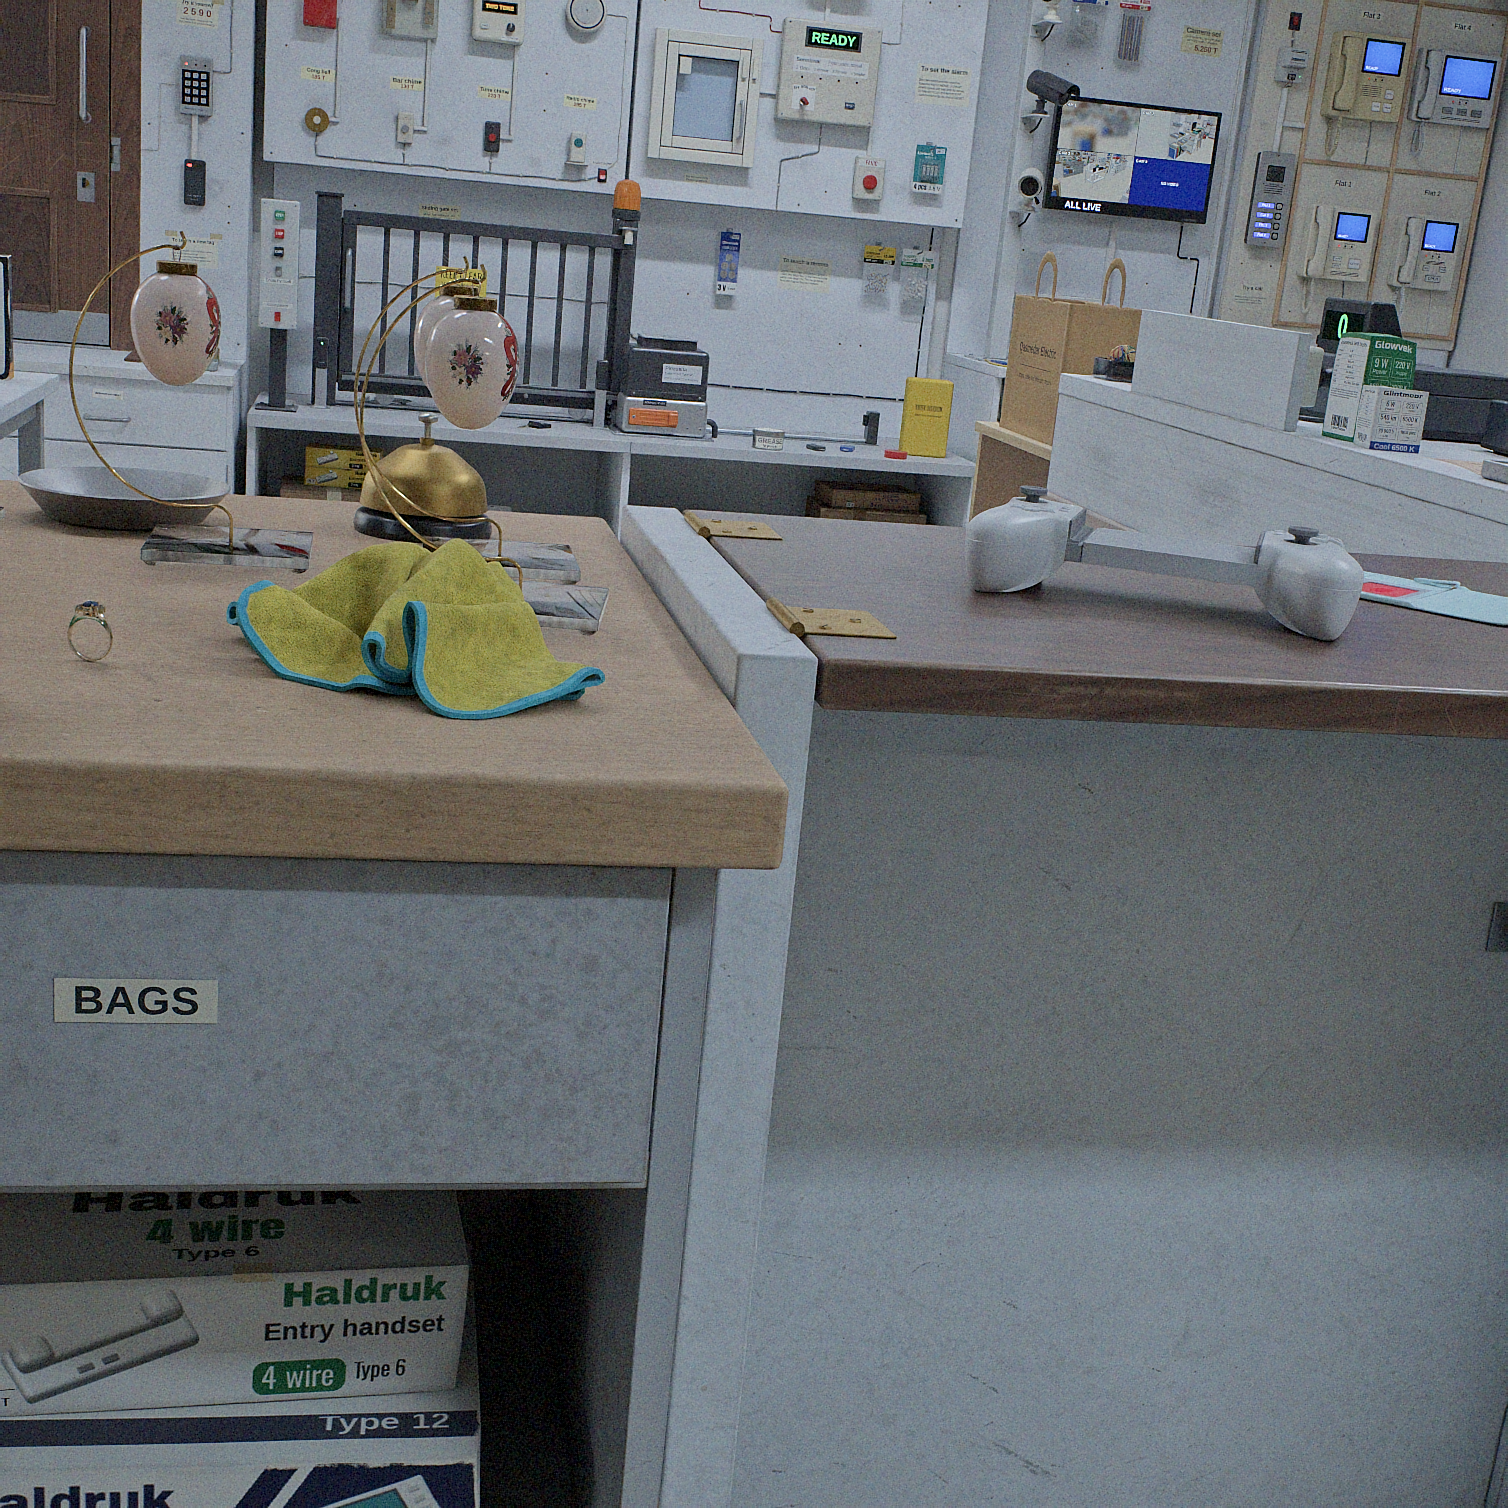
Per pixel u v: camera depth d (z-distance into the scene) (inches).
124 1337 35.00
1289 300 216.32
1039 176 194.16
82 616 32.15
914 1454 59.15
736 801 28.92
